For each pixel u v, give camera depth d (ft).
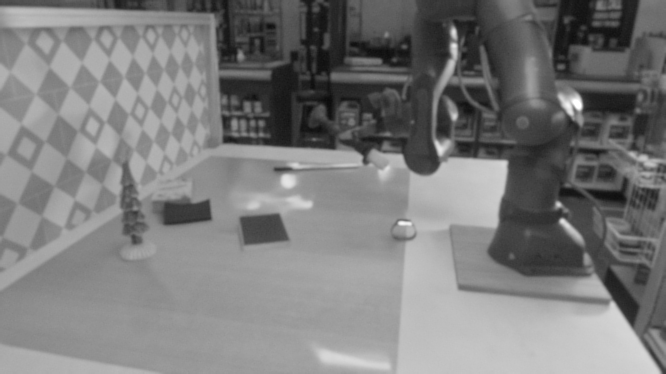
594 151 12.471
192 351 2.458
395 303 2.900
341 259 3.436
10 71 3.165
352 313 2.798
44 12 3.262
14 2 5.033
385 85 12.084
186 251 3.532
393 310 2.829
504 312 2.817
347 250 3.572
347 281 3.144
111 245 3.612
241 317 2.749
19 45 3.221
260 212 4.268
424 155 3.647
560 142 3.038
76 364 2.350
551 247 3.115
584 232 10.338
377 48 28.626
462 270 3.185
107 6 20.625
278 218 4.009
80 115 3.892
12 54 3.169
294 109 24.575
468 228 3.838
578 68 11.798
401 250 3.578
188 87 5.742
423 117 3.593
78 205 3.949
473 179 5.224
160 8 32.088
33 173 3.437
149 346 2.490
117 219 4.087
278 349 2.482
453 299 2.950
